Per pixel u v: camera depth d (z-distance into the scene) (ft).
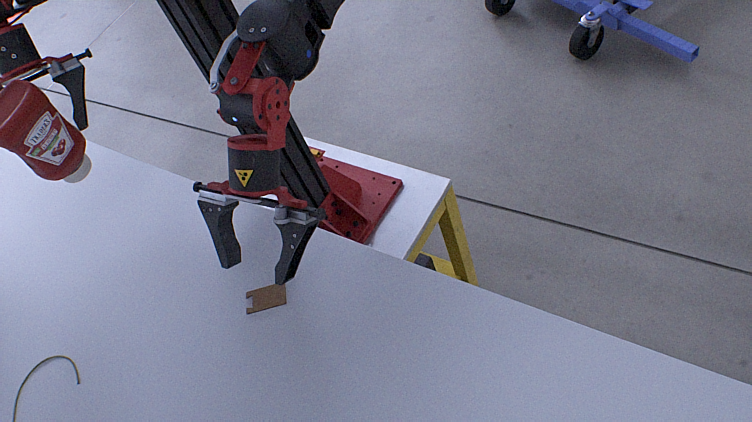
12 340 2.484
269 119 1.929
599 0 6.009
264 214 2.514
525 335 1.877
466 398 1.808
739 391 1.588
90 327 2.404
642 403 1.650
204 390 2.078
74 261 2.673
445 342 1.941
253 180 1.999
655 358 1.715
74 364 2.301
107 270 2.577
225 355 2.144
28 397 2.272
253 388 2.031
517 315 1.926
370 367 1.960
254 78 1.935
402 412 1.837
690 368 1.667
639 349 1.745
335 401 1.921
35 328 2.488
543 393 1.751
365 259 2.230
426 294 2.069
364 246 2.268
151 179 2.868
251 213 2.539
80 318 2.450
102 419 2.118
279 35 1.942
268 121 1.941
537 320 1.896
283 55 2.010
